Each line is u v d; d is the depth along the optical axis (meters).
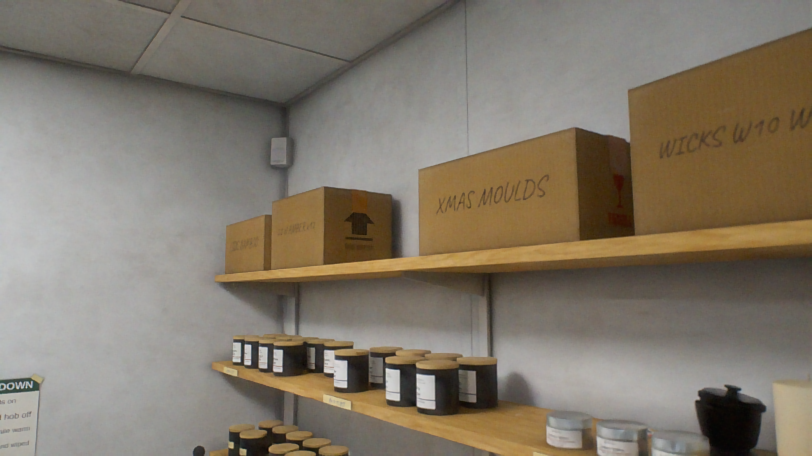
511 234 0.921
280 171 2.196
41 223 1.726
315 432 1.892
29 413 1.660
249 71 1.894
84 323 1.766
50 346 1.709
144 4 1.456
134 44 1.687
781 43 0.620
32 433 1.660
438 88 1.488
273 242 1.651
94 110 1.840
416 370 1.160
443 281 1.222
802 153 0.596
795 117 0.604
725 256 0.757
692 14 0.957
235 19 1.537
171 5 1.462
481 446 0.916
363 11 1.498
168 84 1.984
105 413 1.776
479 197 0.984
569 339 1.112
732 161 0.655
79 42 1.671
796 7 0.833
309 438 1.750
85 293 1.776
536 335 1.178
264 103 2.187
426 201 1.094
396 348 1.408
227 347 2.016
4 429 1.623
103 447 1.764
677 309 0.946
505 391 1.236
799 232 0.580
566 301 1.124
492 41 1.337
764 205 0.624
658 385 0.963
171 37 1.642
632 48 1.043
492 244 0.952
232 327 2.033
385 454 1.571
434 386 1.068
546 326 1.159
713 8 0.930
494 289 1.281
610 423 0.801
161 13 1.495
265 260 1.707
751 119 0.641
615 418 1.023
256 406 2.056
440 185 1.065
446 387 1.070
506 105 1.288
